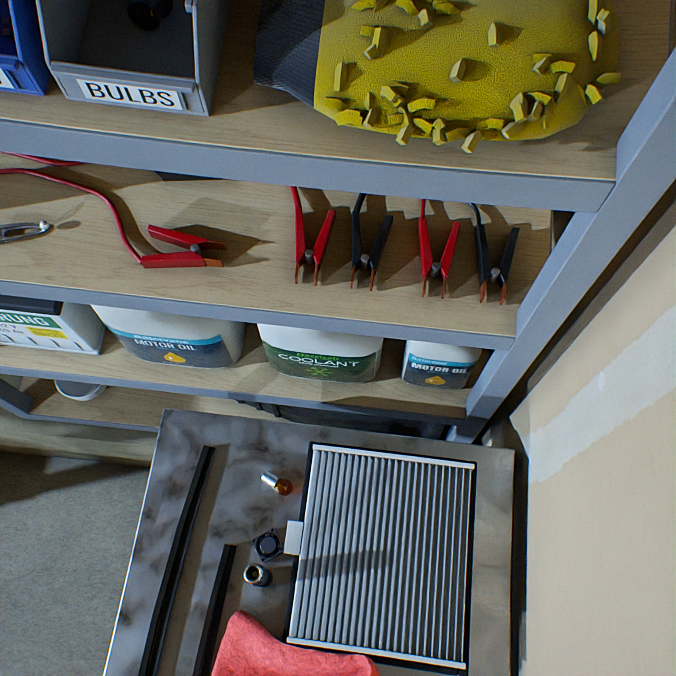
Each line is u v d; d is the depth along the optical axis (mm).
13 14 507
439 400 1175
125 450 1657
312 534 928
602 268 639
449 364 1057
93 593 1757
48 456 1865
